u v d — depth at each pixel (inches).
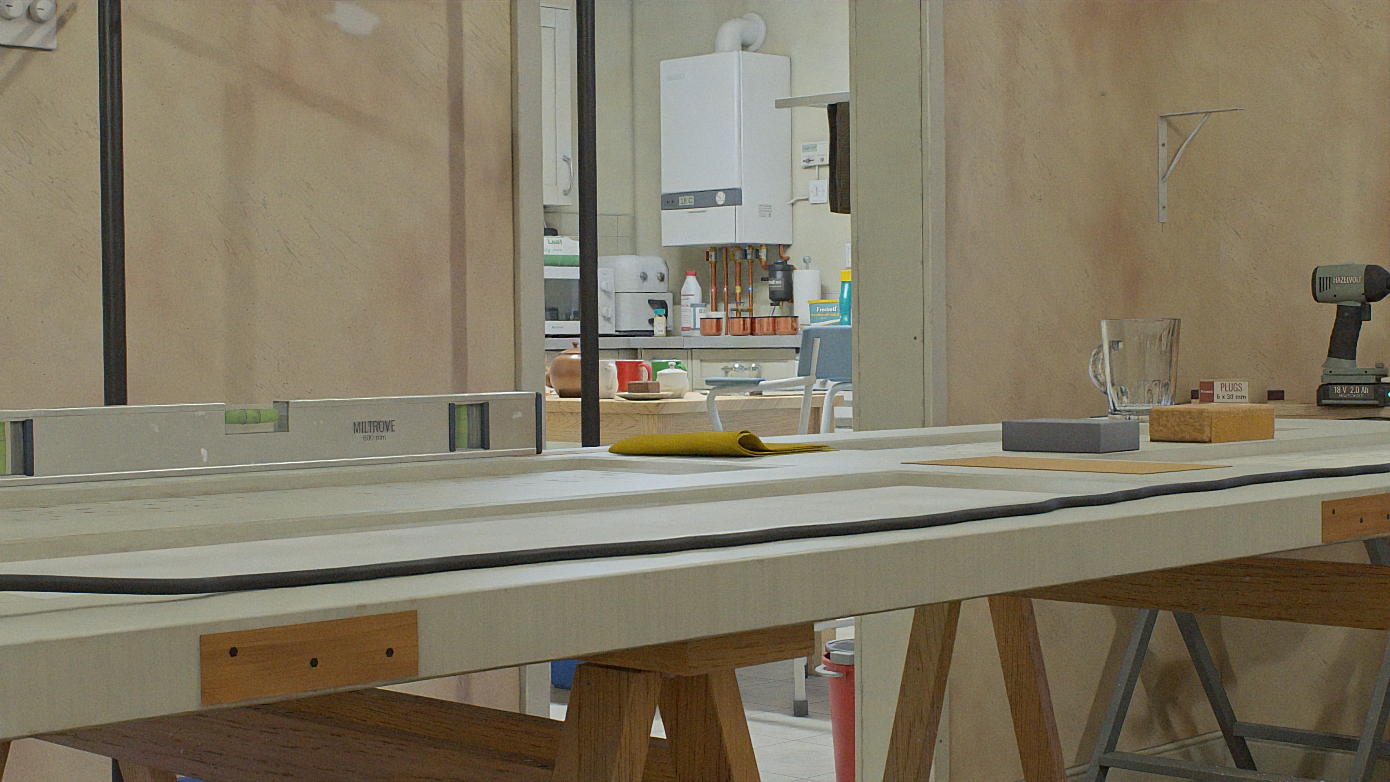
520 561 38.85
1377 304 165.17
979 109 152.52
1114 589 82.77
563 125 320.23
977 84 152.33
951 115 150.33
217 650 31.91
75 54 103.57
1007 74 154.72
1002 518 47.58
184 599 34.16
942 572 43.79
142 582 33.48
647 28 344.55
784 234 322.72
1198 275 172.48
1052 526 46.40
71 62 103.43
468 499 55.02
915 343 148.88
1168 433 79.61
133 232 105.90
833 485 62.57
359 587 35.60
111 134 93.66
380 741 47.32
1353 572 79.72
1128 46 165.29
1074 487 60.35
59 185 103.08
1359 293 143.60
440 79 119.06
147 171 106.40
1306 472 59.08
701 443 72.80
